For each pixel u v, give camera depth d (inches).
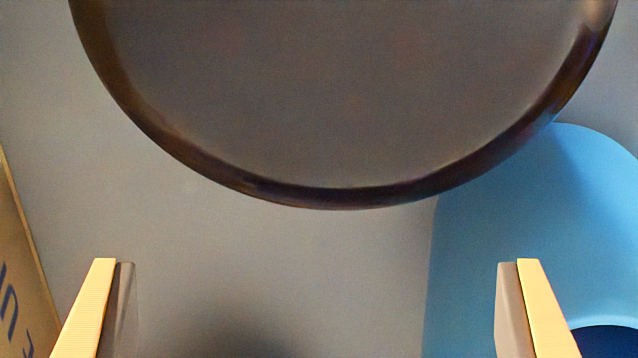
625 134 14.46
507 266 6.57
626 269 11.48
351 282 15.15
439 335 12.38
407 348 15.50
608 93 14.26
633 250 11.89
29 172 14.55
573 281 11.23
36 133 14.37
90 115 14.30
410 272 15.10
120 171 14.56
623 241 11.97
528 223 12.32
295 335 15.42
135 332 6.60
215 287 15.15
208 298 15.21
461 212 13.50
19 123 14.32
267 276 15.10
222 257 15.00
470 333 11.77
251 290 15.17
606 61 14.12
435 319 12.68
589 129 14.15
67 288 15.14
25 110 14.26
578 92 14.25
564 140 13.73
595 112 14.35
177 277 15.10
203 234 14.88
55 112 14.28
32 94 14.19
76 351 5.96
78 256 14.97
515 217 12.53
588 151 13.59
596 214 12.31
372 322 15.36
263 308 15.27
